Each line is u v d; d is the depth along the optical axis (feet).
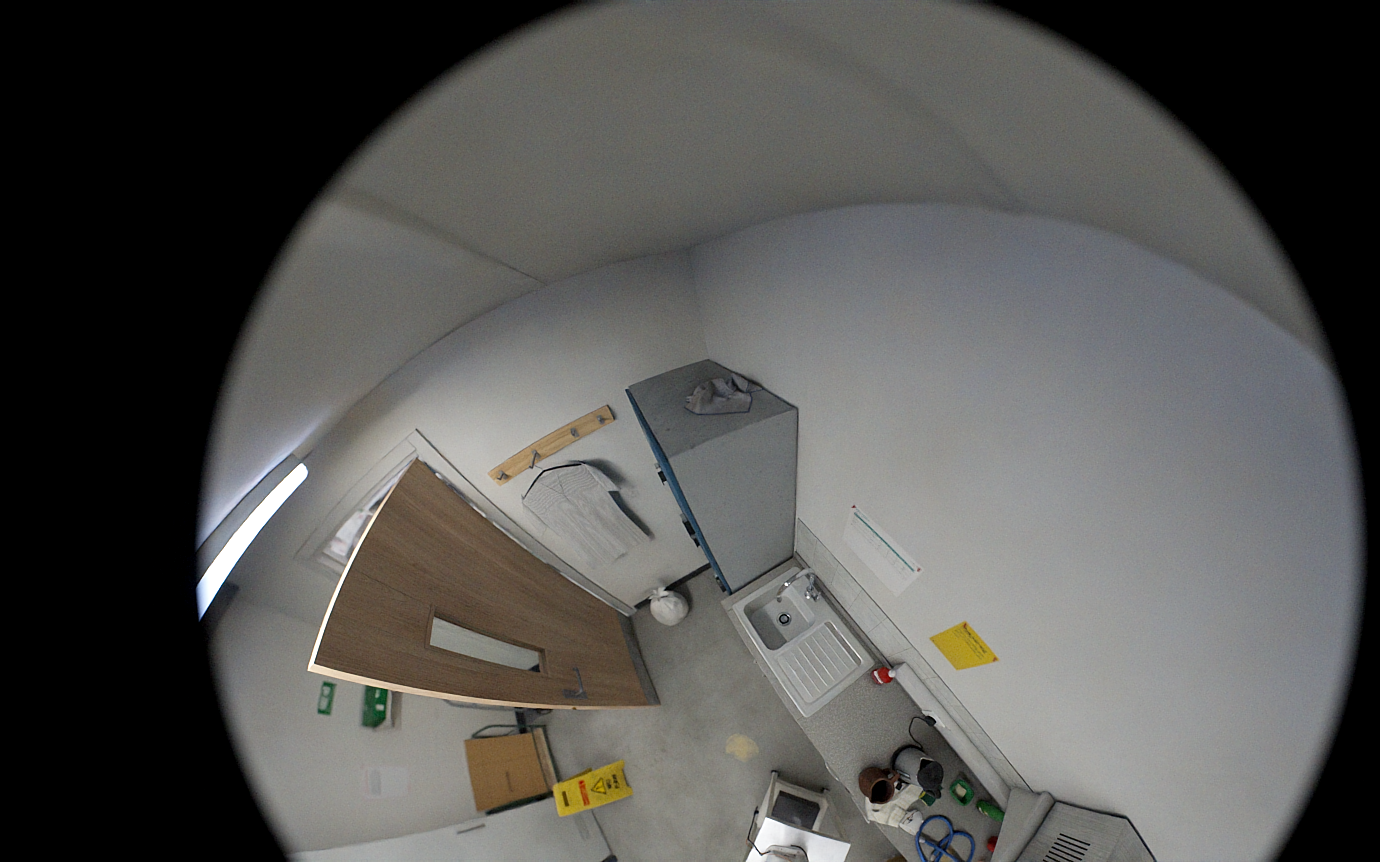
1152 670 0.584
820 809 3.990
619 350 2.679
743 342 2.512
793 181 0.524
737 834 4.084
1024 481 1.018
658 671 6.297
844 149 0.289
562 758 4.670
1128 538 0.631
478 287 0.629
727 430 2.177
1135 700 0.673
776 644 4.425
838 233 0.957
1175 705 0.449
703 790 4.666
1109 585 0.765
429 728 2.288
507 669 2.143
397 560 1.151
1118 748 0.762
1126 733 0.716
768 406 2.419
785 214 1.007
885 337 1.241
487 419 2.076
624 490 4.385
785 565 4.754
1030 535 1.106
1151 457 0.451
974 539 1.476
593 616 5.121
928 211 0.579
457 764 2.438
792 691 3.550
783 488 3.239
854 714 3.336
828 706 3.420
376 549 0.932
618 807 4.188
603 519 4.206
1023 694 1.511
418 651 1.113
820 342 1.674
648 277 2.161
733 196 0.656
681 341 3.092
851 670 3.716
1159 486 0.455
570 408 2.802
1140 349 0.330
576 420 2.941
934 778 2.226
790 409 2.374
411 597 1.222
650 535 5.612
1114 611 0.762
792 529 4.177
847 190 0.581
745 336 2.410
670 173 0.368
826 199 0.714
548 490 3.124
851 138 0.237
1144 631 0.621
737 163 0.371
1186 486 0.357
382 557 0.986
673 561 6.787
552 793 4.060
